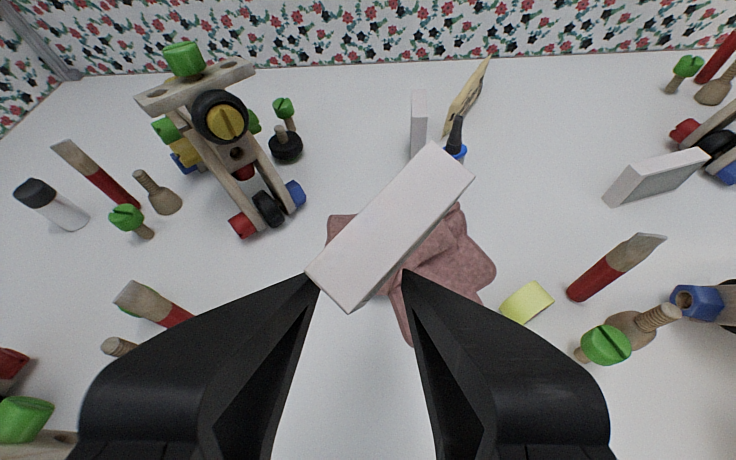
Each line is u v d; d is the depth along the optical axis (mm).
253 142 363
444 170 100
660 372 286
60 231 432
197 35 597
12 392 316
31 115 605
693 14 530
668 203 389
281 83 607
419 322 106
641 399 275
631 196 376
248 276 372
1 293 383
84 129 566
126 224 372
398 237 96
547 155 450
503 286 343
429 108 531
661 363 290
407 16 553
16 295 379
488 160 452
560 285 339
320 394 295
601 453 51
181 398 51
